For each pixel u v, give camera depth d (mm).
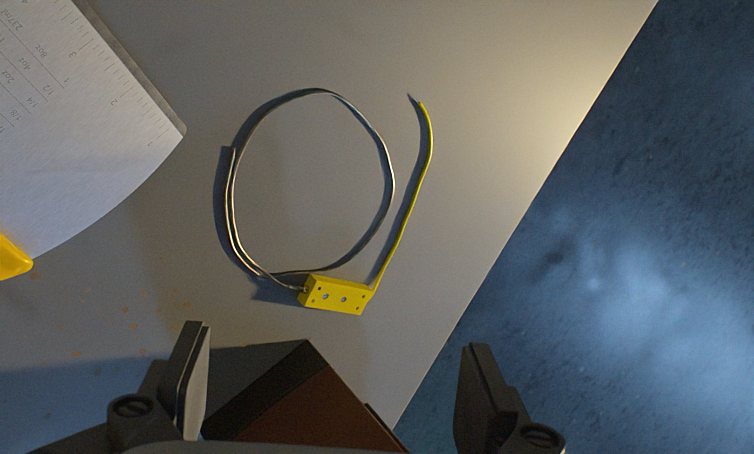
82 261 330
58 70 283
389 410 504
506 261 1793
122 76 298
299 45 344
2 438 347
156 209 339
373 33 364
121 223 333
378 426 375
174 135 322
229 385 412
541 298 1947
